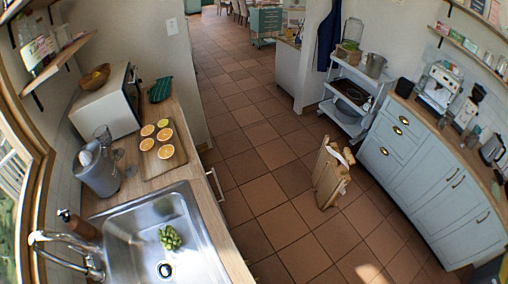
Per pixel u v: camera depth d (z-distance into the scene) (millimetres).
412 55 1235
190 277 565
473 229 642
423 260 1051
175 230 691
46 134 423
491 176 600
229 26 5243
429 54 1068
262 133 2094
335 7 1369
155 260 591
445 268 849
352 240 1297
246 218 1454
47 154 410
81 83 632
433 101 1012
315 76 1988
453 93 780
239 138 2040
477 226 609
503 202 444
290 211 1497
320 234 1353
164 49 1076
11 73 186
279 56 2352
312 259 1219
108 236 504
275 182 1685
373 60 1332
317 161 1530
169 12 922
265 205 1535
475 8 429
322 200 1426
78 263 354
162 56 1101
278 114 2317
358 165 1804
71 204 477
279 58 2372
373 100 1779
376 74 1406
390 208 1457
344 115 1881
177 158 715
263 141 2015
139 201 593
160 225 698
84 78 654
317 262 1200
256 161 1840
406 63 1328
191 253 632
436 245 979
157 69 1142
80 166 483
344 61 1659
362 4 1436
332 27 1490
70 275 277
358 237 1309
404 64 1352
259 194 1604
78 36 556
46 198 328
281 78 2523
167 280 541
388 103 1222
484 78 655
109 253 453
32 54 242
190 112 1533
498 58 459
